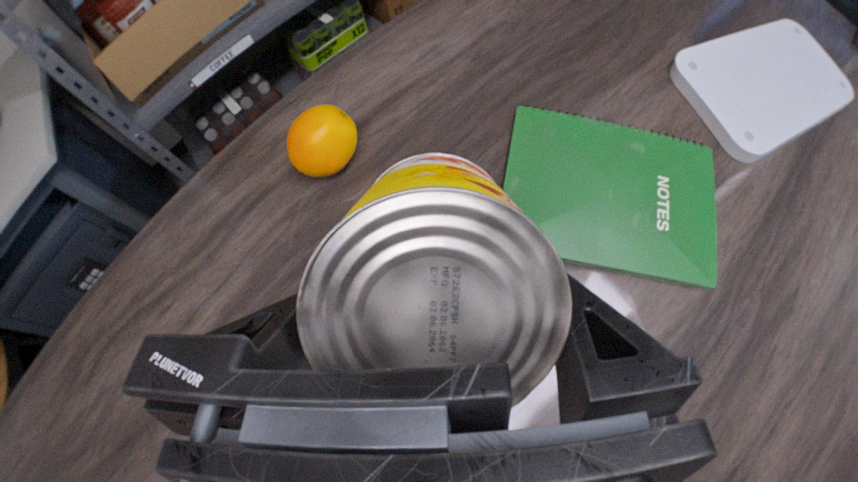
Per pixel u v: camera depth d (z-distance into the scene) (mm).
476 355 112
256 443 66
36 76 552
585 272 337
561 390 118
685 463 54
